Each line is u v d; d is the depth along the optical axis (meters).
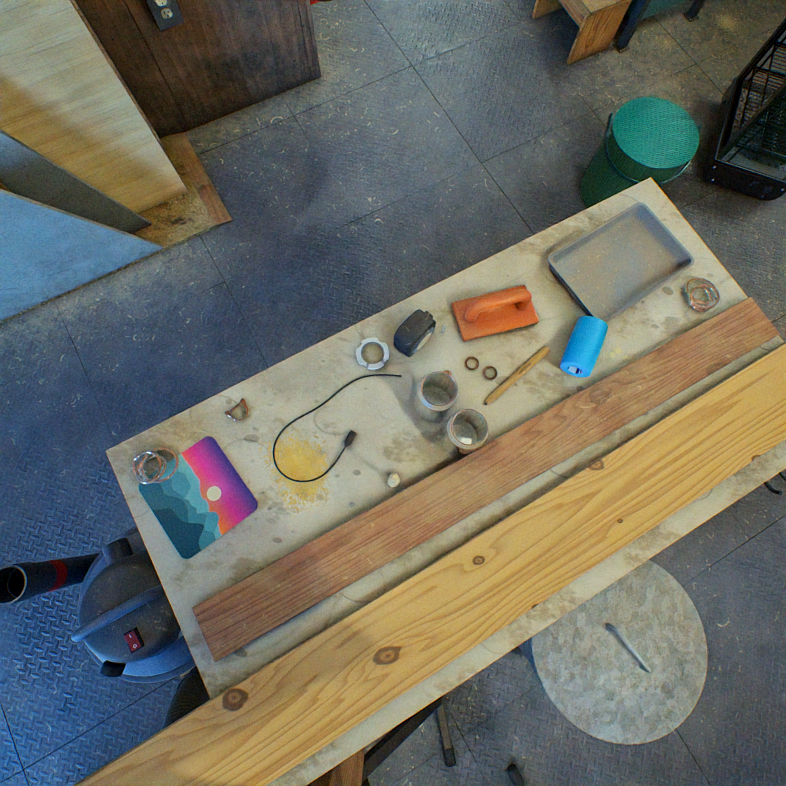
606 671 1.040
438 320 0.877
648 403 0.831
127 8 1.502
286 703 0.692
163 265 1.826
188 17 1.613
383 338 0.864
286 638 0.731
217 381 1.716
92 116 1.459
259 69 1.907
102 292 1.788
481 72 2.127
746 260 1.926
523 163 2.008
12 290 1.632
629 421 0.821
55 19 1.209
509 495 0.800
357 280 1.839
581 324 0.836
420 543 0.757
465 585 0.743
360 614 0.727
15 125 1.373
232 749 0.675
